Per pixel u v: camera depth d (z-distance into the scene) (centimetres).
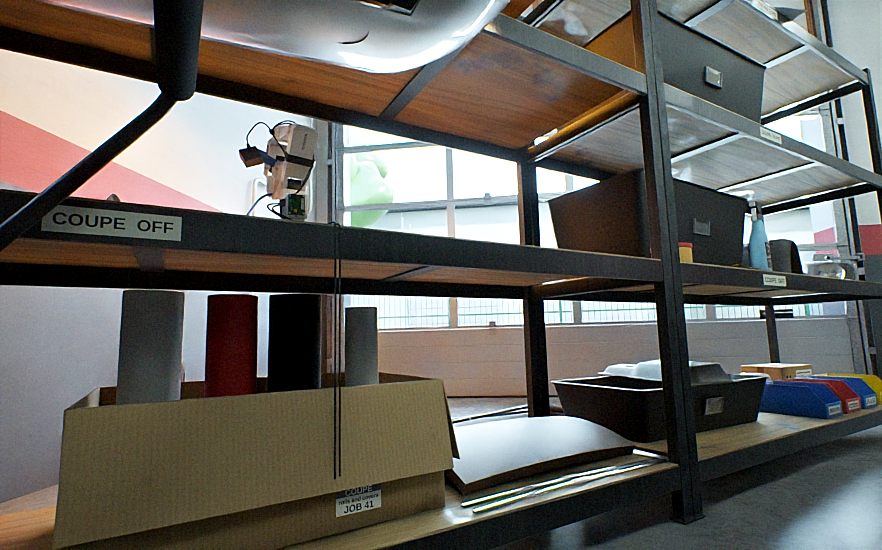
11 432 153.6
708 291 220.2
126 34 109.6
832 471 159.9
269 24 56.0
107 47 114.1
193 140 253.8
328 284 137.8
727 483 150.2
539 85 136.6
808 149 187.4
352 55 65.7
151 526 65.2
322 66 124.3
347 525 84.0
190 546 71.0
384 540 79.6
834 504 129.9
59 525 60.5
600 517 125.0
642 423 144.3
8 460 152.3
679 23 158.3
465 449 114.4
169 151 234.6
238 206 295.8
